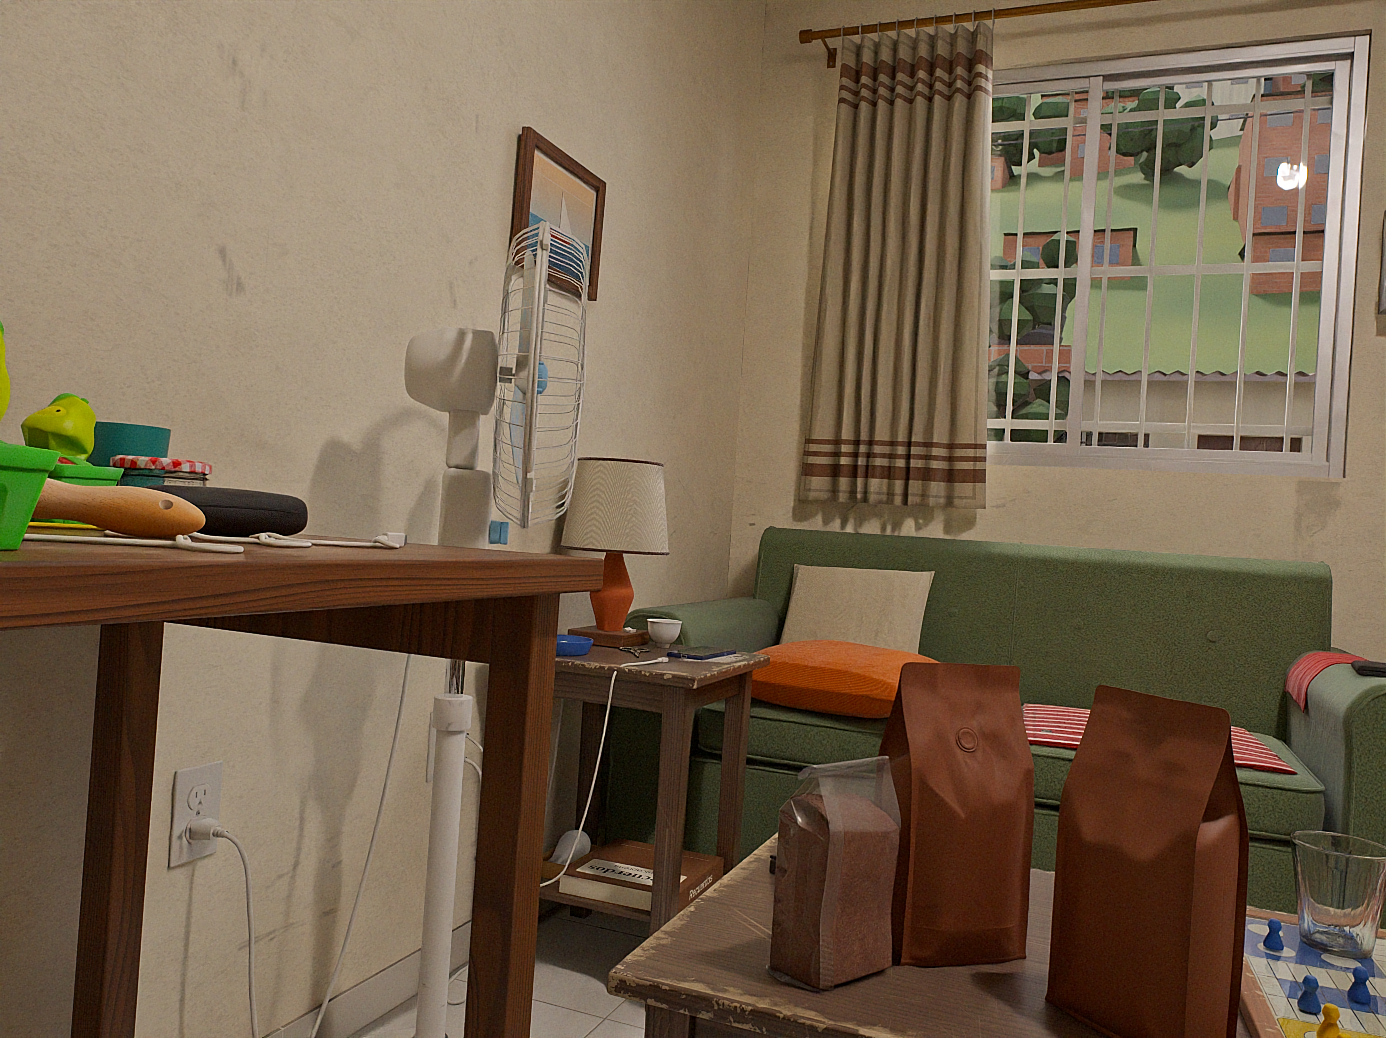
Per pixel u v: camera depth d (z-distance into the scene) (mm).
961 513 2756
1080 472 2651
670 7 2406
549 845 2104
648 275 2380
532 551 1975
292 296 1371
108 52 1107
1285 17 2515
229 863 1327
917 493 2755
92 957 1088
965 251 2667
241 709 1331
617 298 2242
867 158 2779
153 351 1180
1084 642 2441
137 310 1158
